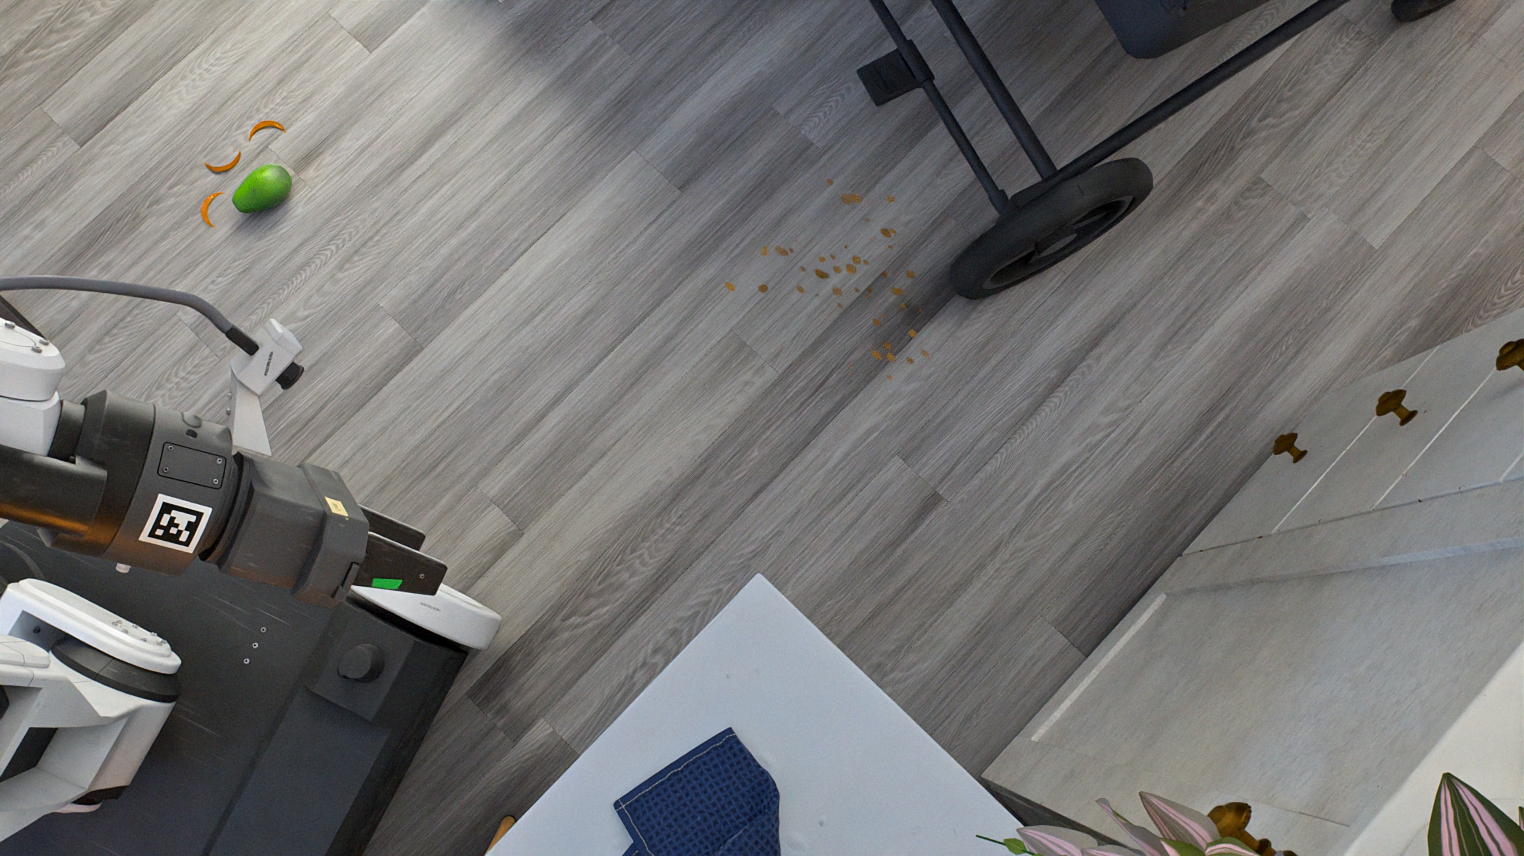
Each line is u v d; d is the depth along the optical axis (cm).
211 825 143.6
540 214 175.3
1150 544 166.1
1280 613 111.9
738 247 174.2
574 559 166.1
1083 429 169.1
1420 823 68.3
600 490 167.8
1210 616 129.2
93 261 174.3
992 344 171.4
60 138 177.8
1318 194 175.3
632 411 169.9
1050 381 170.4
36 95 179.1
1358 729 81.4
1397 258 173.5
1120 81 178.7
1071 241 167.6
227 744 145.3
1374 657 88.1
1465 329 171.5
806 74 179.1
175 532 63.3
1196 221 174.6
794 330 171.9
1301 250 173.8
